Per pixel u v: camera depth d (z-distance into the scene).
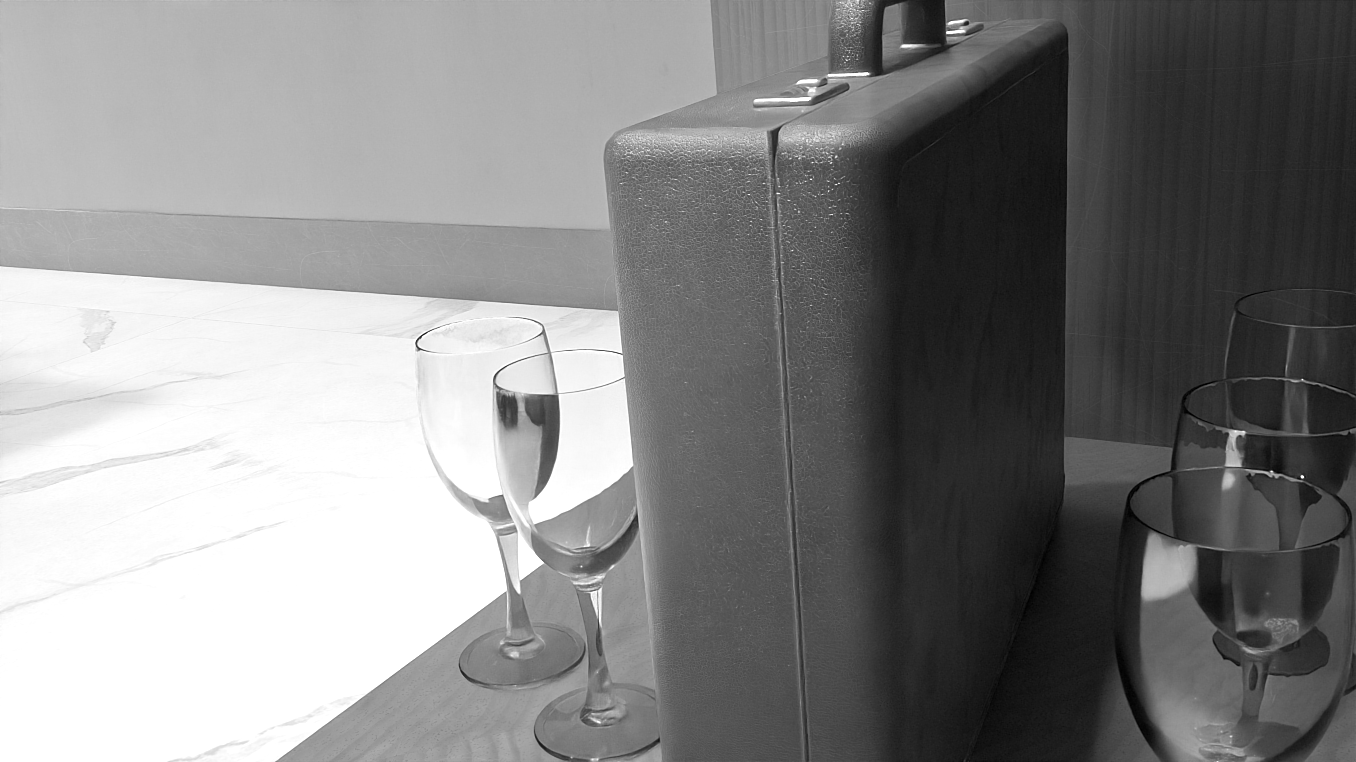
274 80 2.144
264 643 1.066
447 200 2.046
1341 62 0.835
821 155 0.425
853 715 0.488
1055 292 0.780
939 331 0.505
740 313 0.454
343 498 1.345
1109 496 0.892
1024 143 0.655
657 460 0.487
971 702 0.607
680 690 0.516
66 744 0.945
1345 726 0.627
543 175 1.943
